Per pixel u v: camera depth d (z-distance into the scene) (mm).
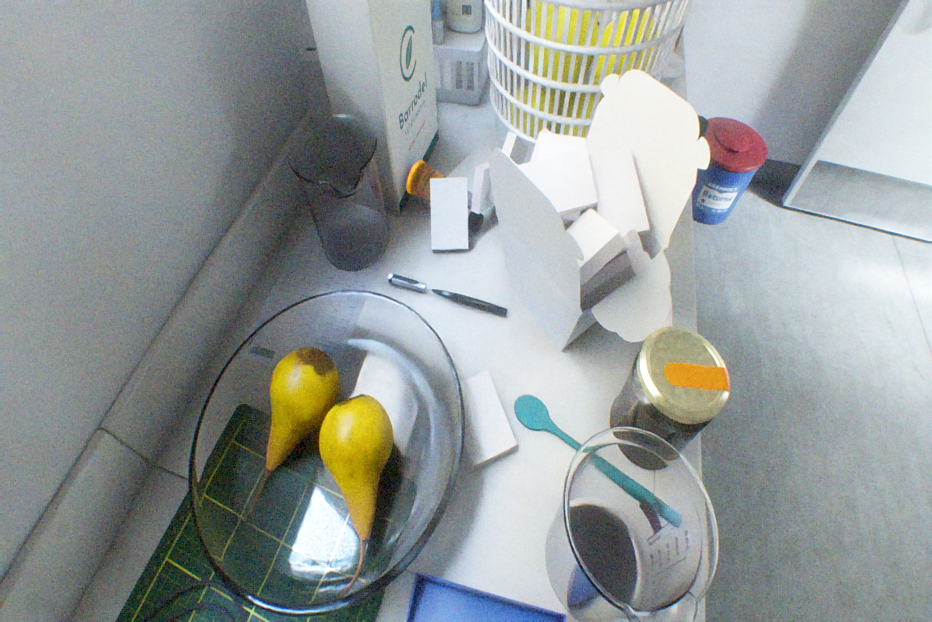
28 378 312
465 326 495
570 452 419
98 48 320
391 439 382
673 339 358
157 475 420
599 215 385
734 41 1610
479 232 565
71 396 346
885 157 1569
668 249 540
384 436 370
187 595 365
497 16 485
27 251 298
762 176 1921
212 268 458
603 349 474
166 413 429
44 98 291
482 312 503
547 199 317
